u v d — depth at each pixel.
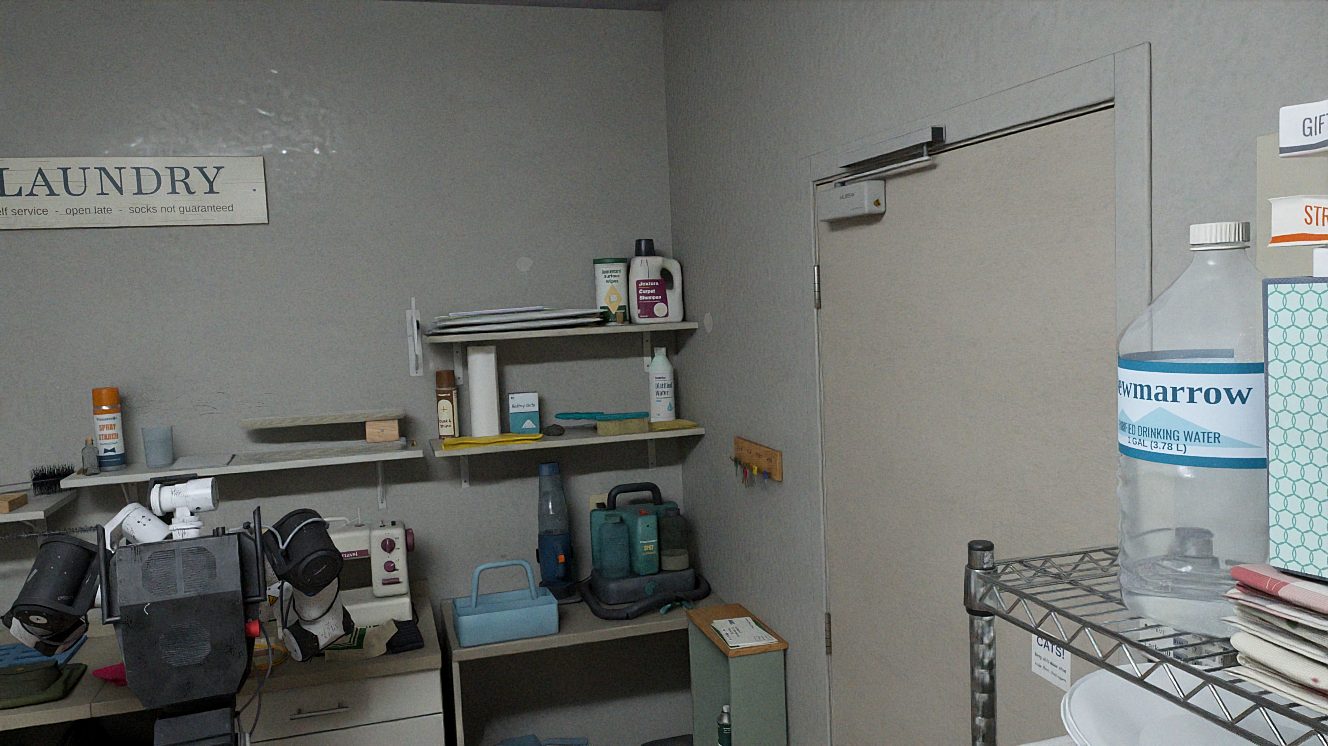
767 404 2.512
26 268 2.695
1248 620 0.717
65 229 2.716
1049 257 1.441
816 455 2.229
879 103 1.876
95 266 2.742
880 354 1.940
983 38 1.554
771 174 2.391
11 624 1.981
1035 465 1.503
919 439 1.820
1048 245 1.441
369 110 2.918
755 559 2.666
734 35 2.563
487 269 3.045
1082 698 0.954
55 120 2.692
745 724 2.465
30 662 2.581
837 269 2.093
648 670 3.281
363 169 2.924
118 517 2.176
